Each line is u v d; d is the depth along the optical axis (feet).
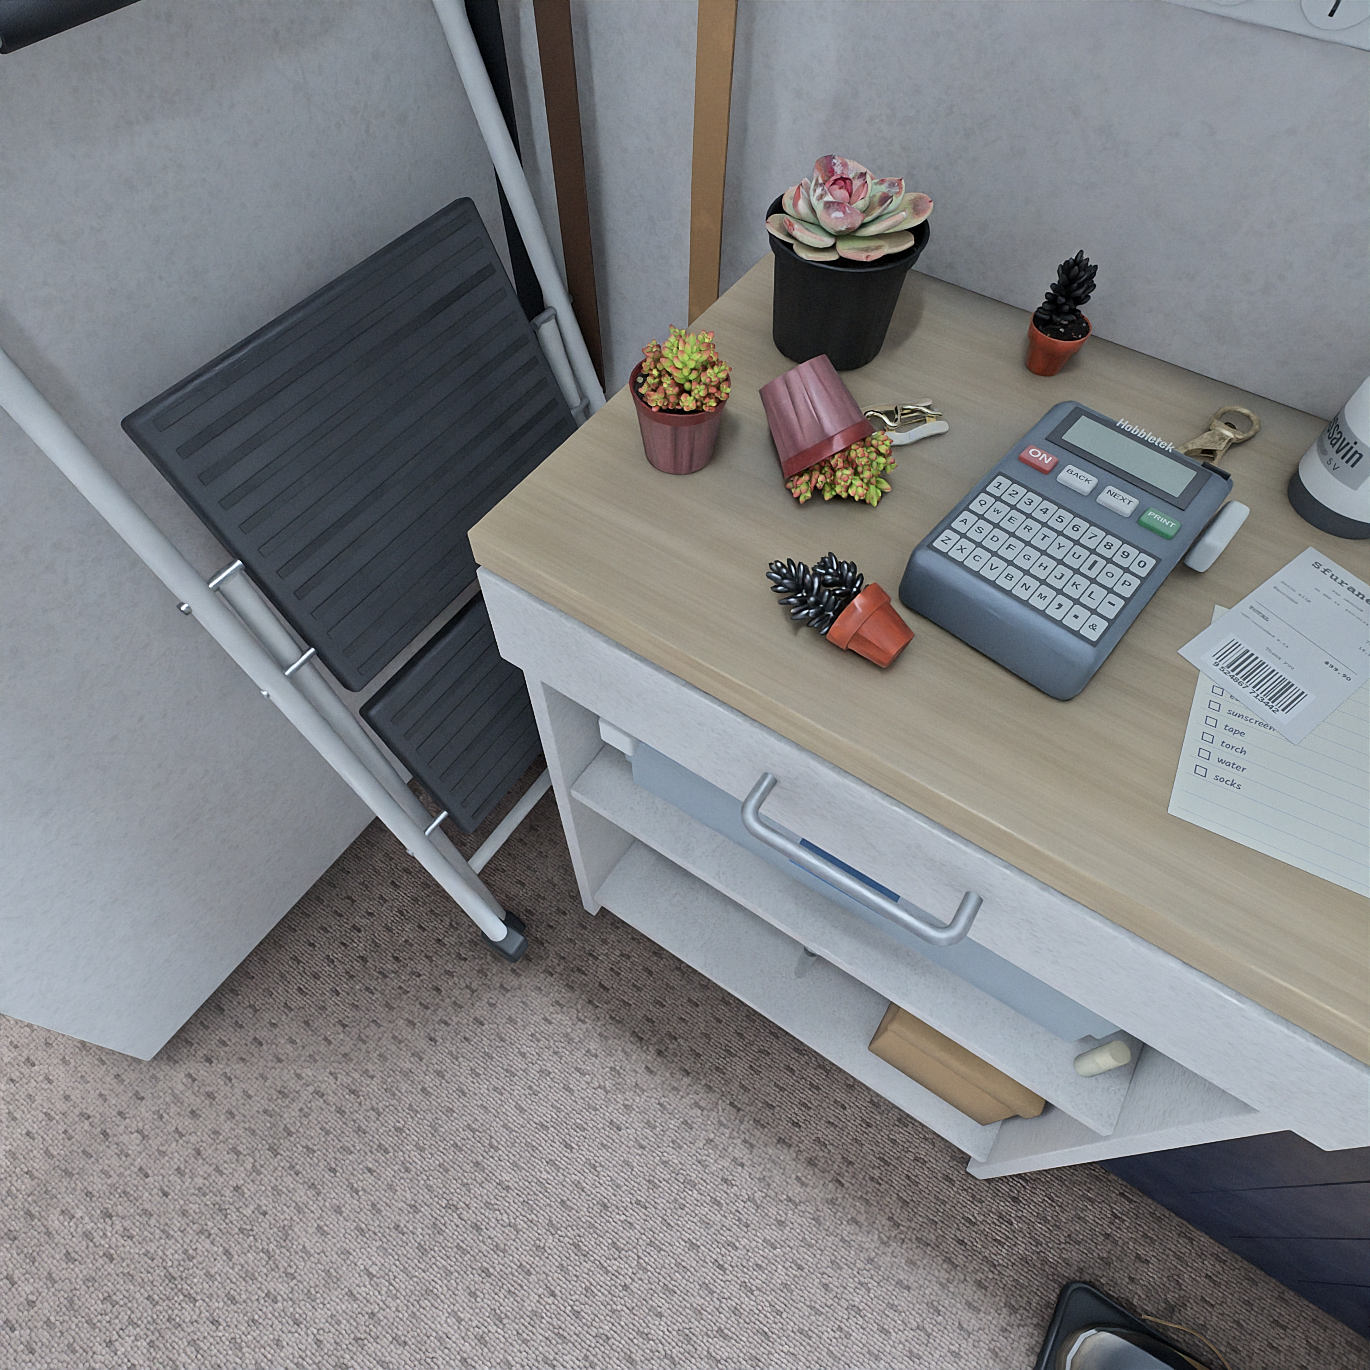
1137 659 1.530
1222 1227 2.920
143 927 3.014
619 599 1.589
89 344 1.942
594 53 2.246
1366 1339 2.980
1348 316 1.729
